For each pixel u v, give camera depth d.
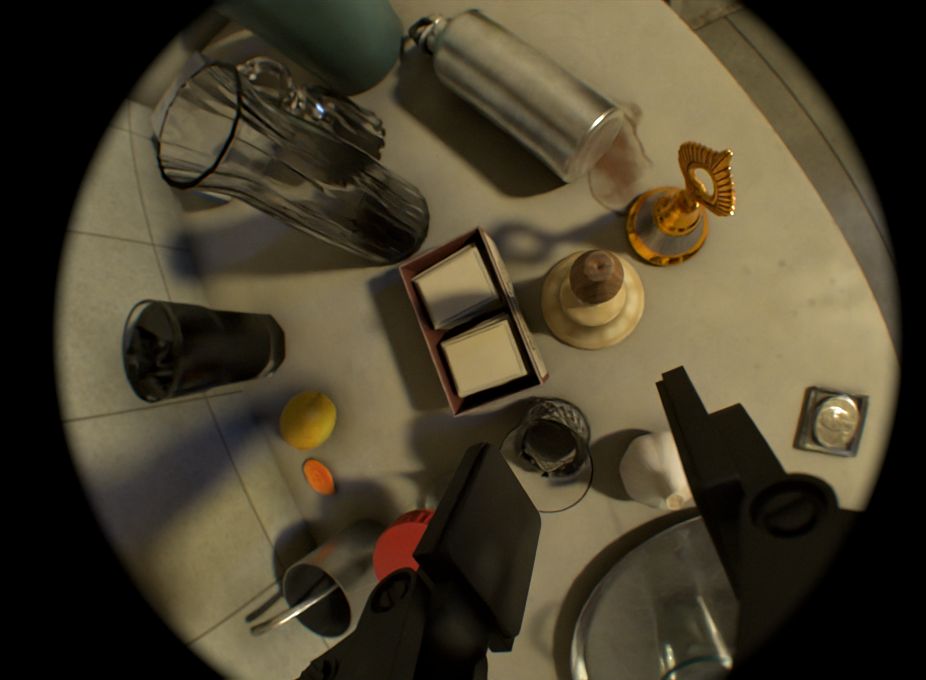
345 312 0.371
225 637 0.255
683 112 0.278
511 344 0.277
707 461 0.051
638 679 0.291
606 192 0.298
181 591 0.248
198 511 0.300
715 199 0.185
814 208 0.252
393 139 0.352
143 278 0.360
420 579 0.068
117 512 0.237
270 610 0.305
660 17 0.279
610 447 0.301
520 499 0.101
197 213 0.434
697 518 0.267
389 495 0.361
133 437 0.280
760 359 0.267
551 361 0.313
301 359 0.388
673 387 0.074
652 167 0.287
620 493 0.299
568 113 0.242
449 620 0.064
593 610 0.303
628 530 0.297
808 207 0.253
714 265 0.276
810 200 0.253
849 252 0.245
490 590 0.074
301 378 0.388
